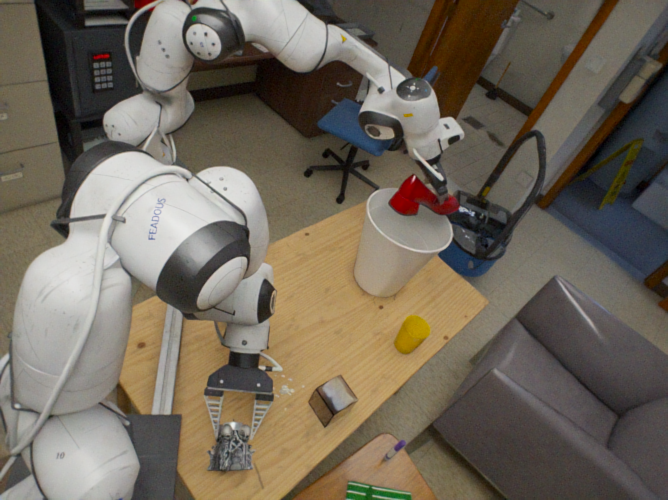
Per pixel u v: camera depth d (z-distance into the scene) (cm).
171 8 85.9
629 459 138.6
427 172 104.0
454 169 359.6
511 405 132.5
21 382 43.9
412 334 128.8
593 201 390.5
